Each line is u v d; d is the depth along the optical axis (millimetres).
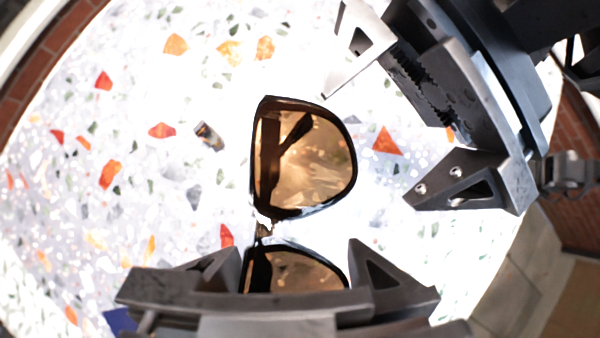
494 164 83
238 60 461
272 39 472
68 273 377
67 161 402
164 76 443
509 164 79
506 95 79
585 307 1074
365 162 468
